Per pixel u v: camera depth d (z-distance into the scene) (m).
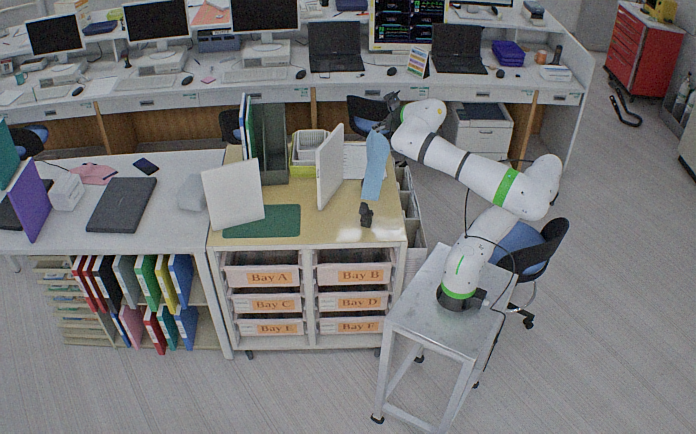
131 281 2.441
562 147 3.971
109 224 2.231
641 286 3.137
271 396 2.631
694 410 2.414
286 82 3.440
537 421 2.481
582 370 2.695
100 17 3.984
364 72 3.547
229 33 3.738
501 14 3.726
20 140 3.235
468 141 3.826
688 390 2.519
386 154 2.070
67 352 2.773
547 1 5.453
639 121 4.644
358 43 3.692
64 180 2.320
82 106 3.434
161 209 2.348
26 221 2.107
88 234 2.224
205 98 3.474
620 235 3.503
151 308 2.456
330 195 2.379
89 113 3.480
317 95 3.506
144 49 3.968
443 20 3.624
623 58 4.897
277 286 2.642
